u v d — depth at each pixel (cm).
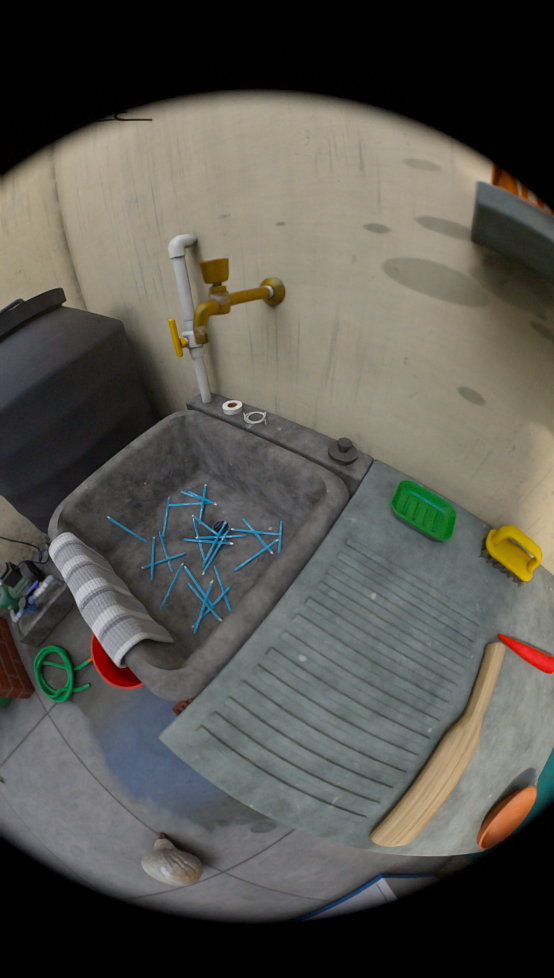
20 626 79.5
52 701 70.3
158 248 33.7
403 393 32.7
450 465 34.7
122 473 52.6
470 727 14.6
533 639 20.3
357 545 34.7
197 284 38.7
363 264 21.1
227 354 50.6
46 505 52.4
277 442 50.5
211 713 23.1
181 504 66.4
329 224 18.1
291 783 16.8
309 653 26.7
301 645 27.4
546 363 12.5
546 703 11.7
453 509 34.6
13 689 58.4
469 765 12.0
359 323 29.0
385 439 41.2
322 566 33.8
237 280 34.0
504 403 21.2
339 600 30.3
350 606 29.6
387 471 43.3
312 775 17.1
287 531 60.0
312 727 21.2
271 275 30.1
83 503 47.0
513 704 15.3
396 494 37.8
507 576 27.8
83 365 40.6
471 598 27.7
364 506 39.1
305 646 27.3
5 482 41.8
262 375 49.5
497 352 17.6
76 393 42.2
